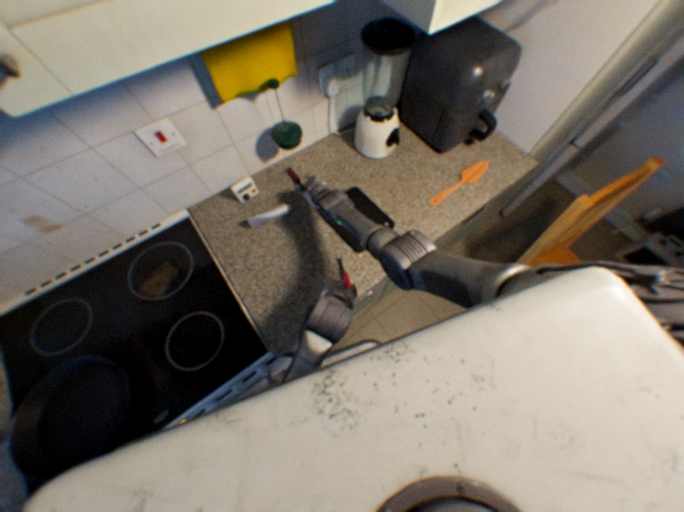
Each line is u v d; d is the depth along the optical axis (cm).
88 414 64.1
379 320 163.5
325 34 72.7
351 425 10.2
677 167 151.9
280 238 84.8
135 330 72.6
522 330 11.7
